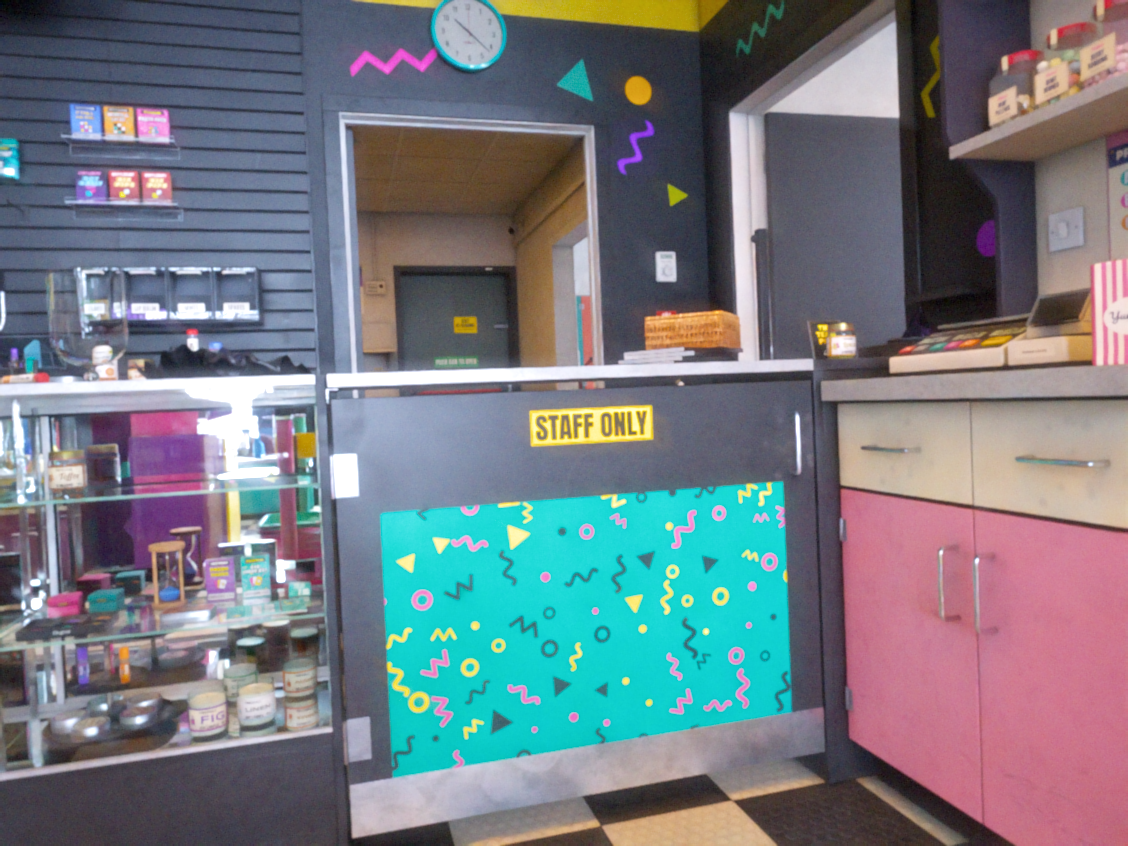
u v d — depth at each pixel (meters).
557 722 1.624
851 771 1.809
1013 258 1.881
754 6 3.112
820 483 1.779
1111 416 1.145
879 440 1.641
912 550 1.561
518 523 1.598
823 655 1.787
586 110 3.429
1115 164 1.701
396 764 1.538
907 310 2.341
